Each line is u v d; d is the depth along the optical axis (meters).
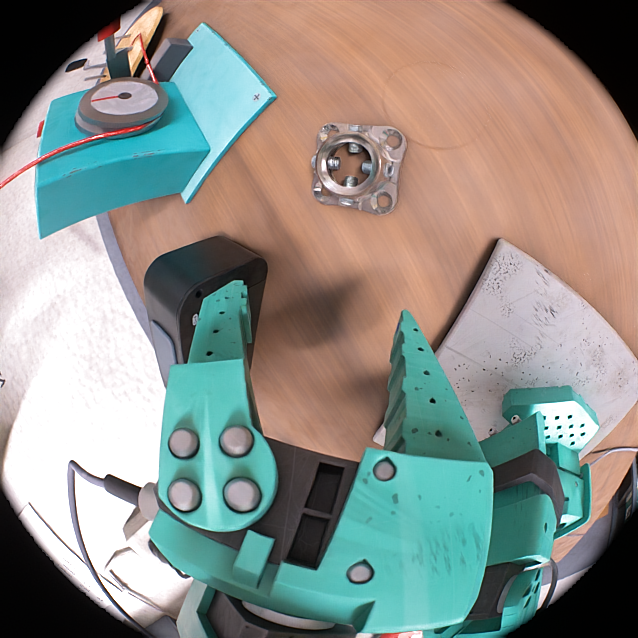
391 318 0.164
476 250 0.120
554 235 0.092
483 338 0.127
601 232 0.071
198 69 0.126
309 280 0.181
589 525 0.111
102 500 0.194
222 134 0.151
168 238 0.245
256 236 0.186
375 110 0.108
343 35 0.084
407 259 0.142
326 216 0.154
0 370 0.113
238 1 0.072
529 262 0.098
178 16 0.084
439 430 0.054
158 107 0.108
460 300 0.137
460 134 0.095
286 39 0.097
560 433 0.103
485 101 0.077
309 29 0.087
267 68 0.115
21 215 0.160
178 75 0.135
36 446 0.137
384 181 0.122
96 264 0.303
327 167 0.127
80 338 0.261
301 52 0.101
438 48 0.069
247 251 0.177
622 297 0.072
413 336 0.083
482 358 0.132
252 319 0.213
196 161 0.163
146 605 0.105
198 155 0.157
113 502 0.207
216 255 0.161
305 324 0.201
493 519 0.064
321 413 0.243
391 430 0.068
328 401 0.230
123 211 0.284
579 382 0.099
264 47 0.105
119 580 0.112
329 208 0.150
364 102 0.108
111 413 0.269
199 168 0.175
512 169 0.090
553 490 0.053
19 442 0.108
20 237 0.166
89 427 0.232
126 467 0.254
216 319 0.080
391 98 0.101
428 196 0.120
